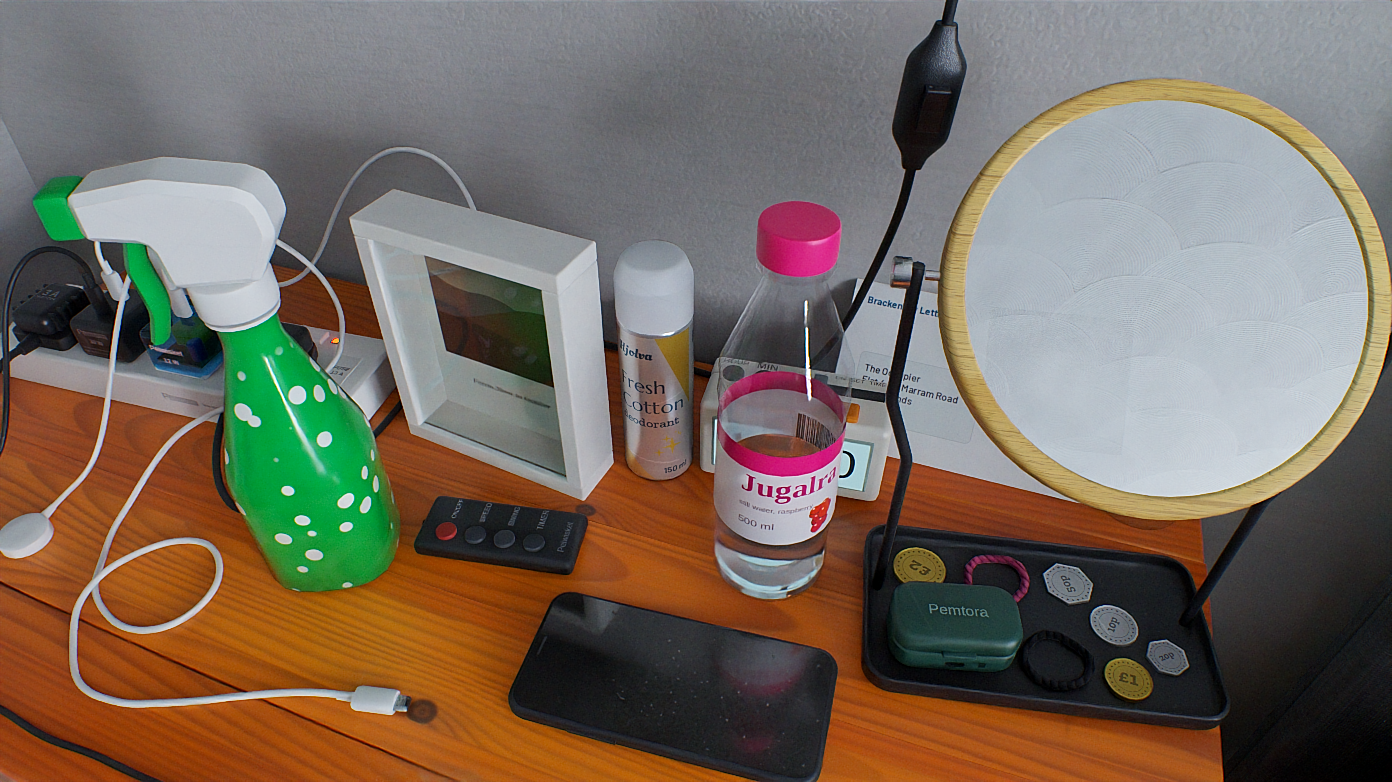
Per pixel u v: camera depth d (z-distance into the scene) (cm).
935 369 53.4
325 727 40.5
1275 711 58.0
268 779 38.5
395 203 46.4
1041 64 43.2
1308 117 40.1
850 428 47.5
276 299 37.4
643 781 38.6
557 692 41.0
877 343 54.4
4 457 54.0
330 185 66.2
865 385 50.0
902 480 40.4
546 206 60.1
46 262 83.1
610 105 53.4
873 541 48.3
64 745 39.1
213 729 40.3
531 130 56.6
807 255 33.3
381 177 63.8
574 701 40.6
